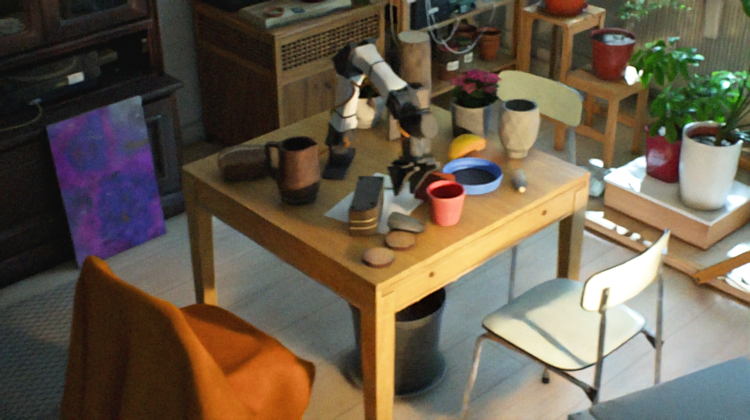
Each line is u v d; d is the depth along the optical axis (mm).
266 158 3140
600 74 4787
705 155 4162
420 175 3017
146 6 4218
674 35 5192
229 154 3261
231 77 4809
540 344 3028
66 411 3036
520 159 3384
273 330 3862
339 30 4692
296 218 3078
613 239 4374
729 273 4162
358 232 2981
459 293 4056
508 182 3255
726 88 4268
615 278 2780
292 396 3026
